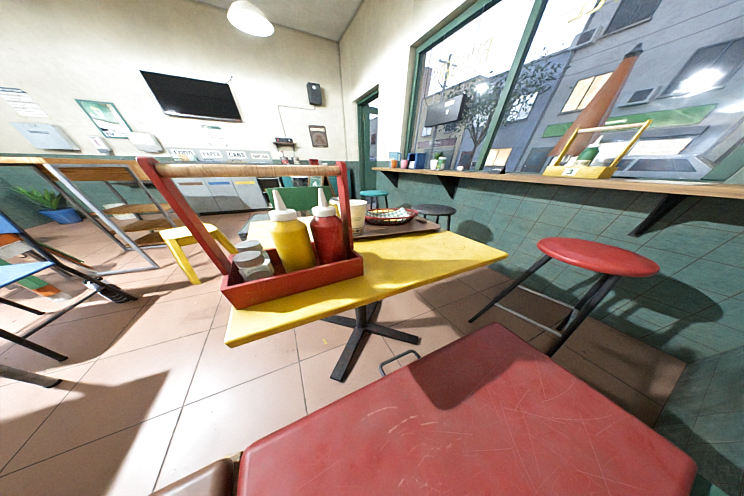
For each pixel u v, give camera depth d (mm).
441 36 1427
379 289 331
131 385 712
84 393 685
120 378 734
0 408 640
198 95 2361
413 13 1502
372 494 261
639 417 648
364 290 327
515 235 1316
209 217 2828
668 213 764
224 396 684
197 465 528
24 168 2202
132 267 1487
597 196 921
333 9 2091
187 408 649
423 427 329
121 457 540
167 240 1128
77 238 2002
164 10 1973
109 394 684
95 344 866
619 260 573
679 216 745
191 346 865
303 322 271
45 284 1056
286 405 662
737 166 655
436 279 377
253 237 546
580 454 301
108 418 620
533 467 287
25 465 523
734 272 682
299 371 771
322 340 907
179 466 526
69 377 734
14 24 1714
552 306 1157
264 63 2484
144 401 666
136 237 2057
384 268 397
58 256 1199
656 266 555
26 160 928
